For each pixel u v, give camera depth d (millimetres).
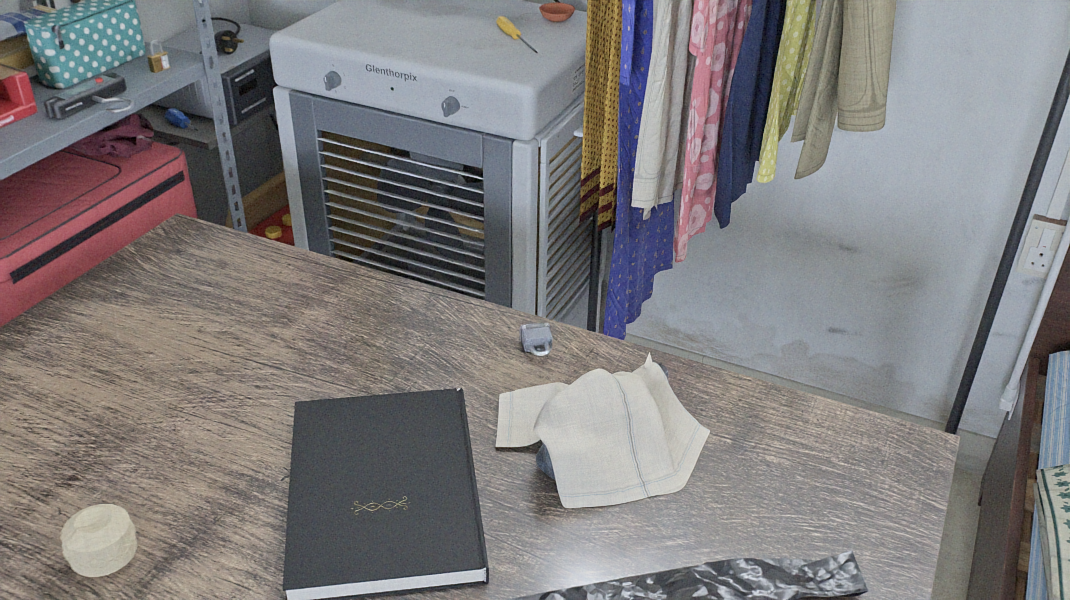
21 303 1692
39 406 1326
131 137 1984
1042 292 1978
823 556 1141
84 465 1238
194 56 1884
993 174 2004
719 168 1835
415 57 1900
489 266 2040
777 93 1696
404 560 1090
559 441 1183
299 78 2002
